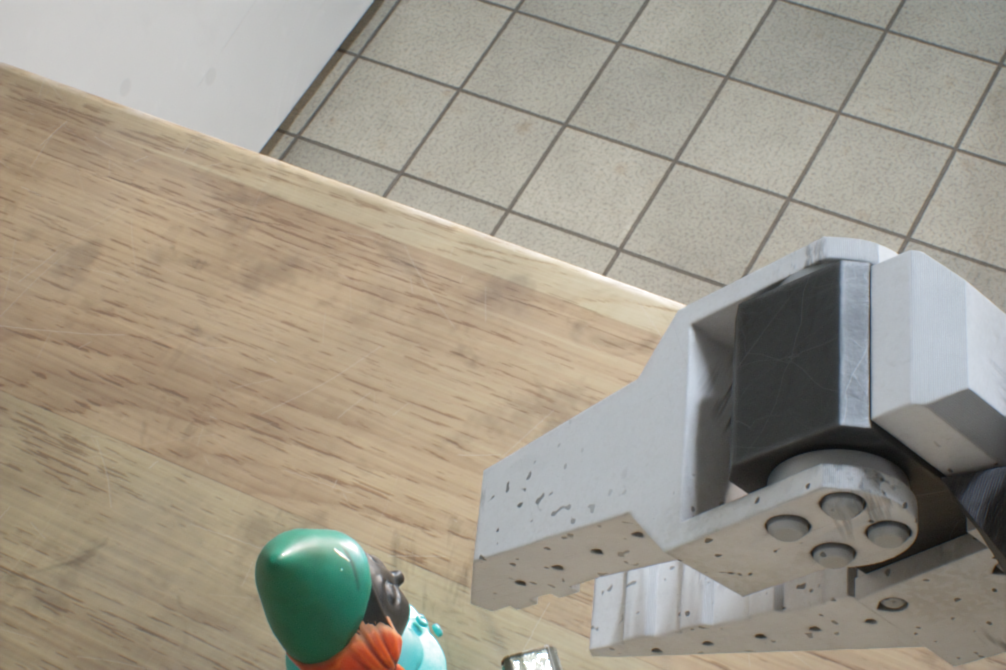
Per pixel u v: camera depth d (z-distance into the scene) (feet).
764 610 1.175
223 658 2.187
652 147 5.928
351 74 6.197
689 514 1.062
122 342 2.436
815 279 1.052
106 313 2.463
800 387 1.024
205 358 2.412
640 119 5.992
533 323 2.397
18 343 2.450
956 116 5.890
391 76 6.177
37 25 4.788
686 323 1.123
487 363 2.371
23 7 4.722
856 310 1.029
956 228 5.665
